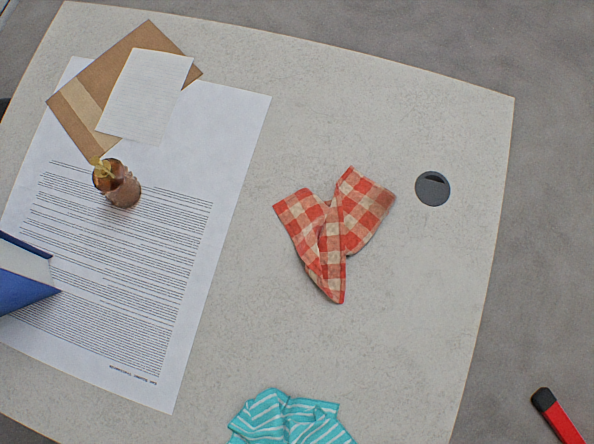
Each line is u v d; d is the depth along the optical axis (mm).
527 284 1620
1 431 1474
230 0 1953
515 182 1724
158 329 891
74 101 1022
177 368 871
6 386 853
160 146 992
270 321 895
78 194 965
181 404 852
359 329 890
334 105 1013
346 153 984
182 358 876
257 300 906
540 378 1525
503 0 1961
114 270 922
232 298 907
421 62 1862
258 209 954
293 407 843
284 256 928
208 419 845
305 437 815
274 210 953
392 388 858
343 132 996
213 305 904
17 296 826
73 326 891
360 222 925
